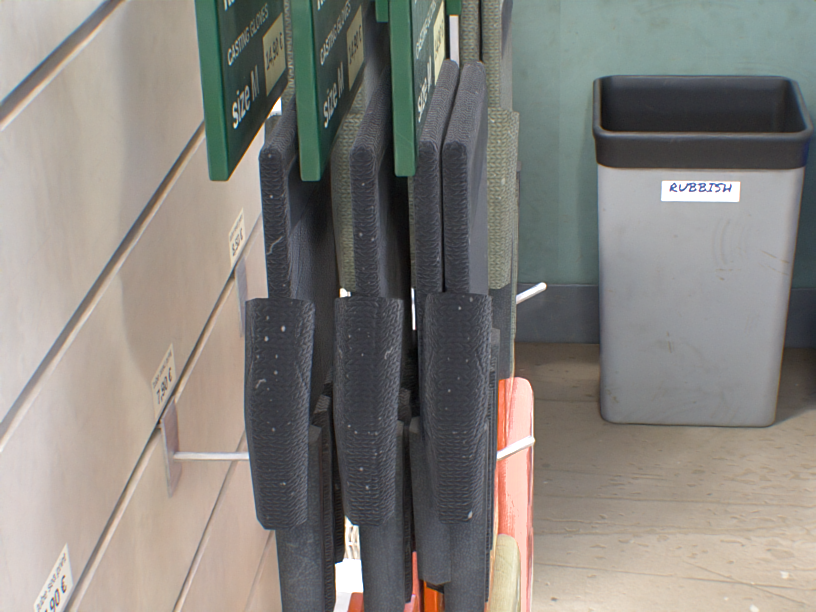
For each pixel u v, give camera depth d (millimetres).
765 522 2239
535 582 2127
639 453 2415
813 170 2572
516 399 952
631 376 2449
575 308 2715
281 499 490
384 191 492
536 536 2224
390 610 542
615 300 2392
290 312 483
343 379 484
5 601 556
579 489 2329
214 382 863
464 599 535
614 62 2528
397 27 445
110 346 674
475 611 539
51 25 593
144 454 740
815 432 2455
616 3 2487
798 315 2679
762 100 2488
